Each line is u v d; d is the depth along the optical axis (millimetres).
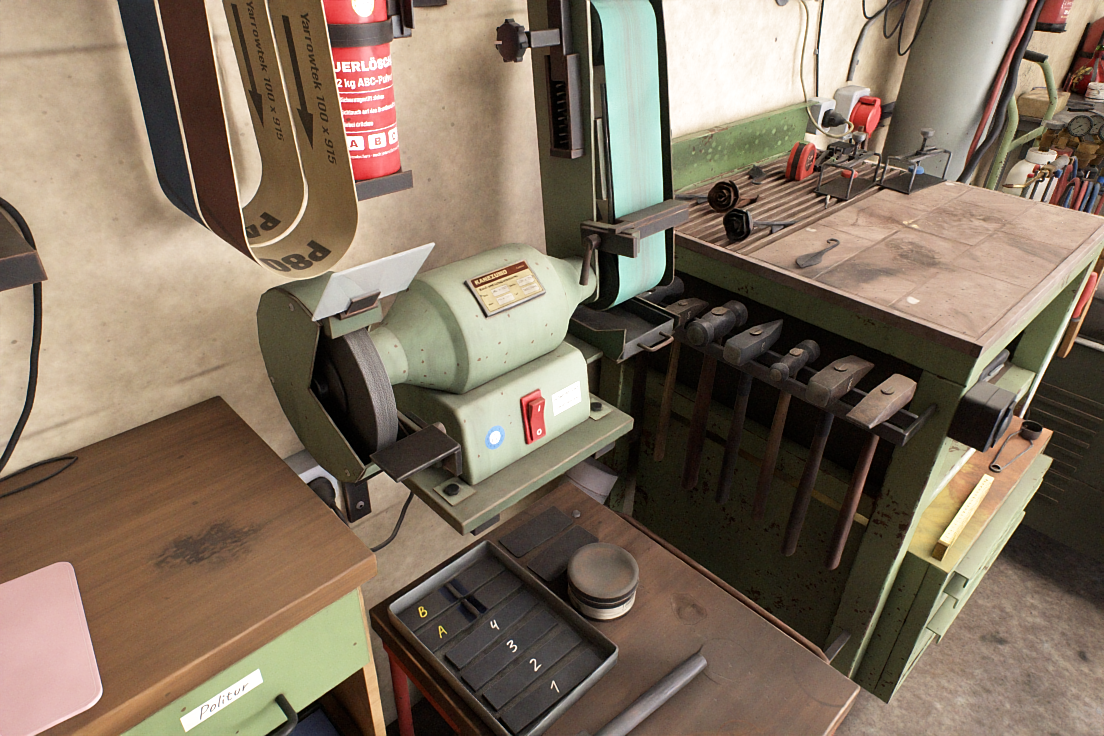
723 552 1509
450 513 825
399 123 951
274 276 914
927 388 994
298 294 700
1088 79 2923
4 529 721
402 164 979
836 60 1700
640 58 902
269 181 820
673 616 1025
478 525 832
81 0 667
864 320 1025
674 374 1224
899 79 1988
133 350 829
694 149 1394
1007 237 1235
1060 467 1700
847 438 1165
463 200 1080
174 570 682
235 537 719
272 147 787
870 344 1032
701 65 1349
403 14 809
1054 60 2963
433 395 850
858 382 1114
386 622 1005
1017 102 2642
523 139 1114
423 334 794
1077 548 1739
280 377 808
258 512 749
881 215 1312
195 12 556
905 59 1963
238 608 648
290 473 801
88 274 764
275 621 647
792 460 1221
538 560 1101
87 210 739
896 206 1354
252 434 858
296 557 699
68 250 742
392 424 727
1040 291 1059
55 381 784
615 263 973
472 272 835
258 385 962
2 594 649
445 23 939
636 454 1800
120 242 773
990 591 1851
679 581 1079
